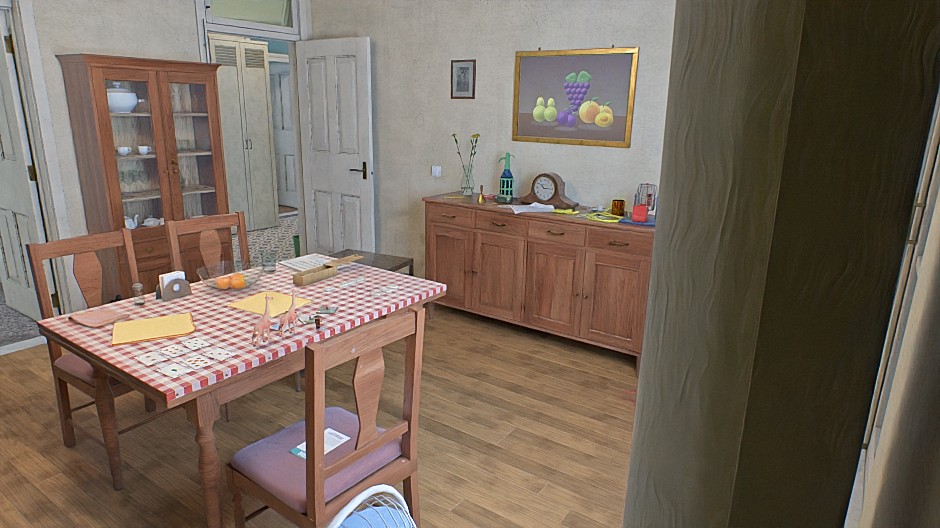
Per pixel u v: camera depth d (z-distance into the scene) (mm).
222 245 4288
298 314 2236
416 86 4504
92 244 2603
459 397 3175
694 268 312
